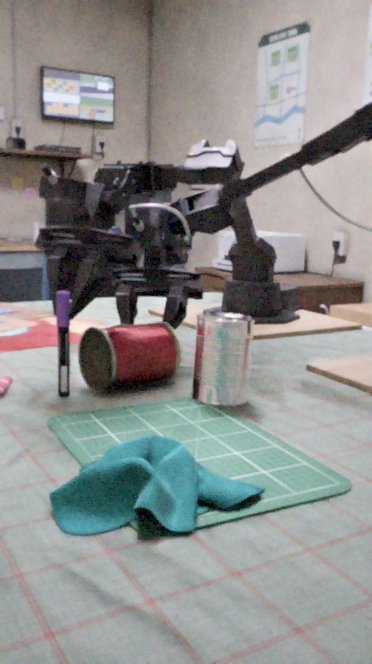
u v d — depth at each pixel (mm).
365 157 2903
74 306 790
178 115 4243
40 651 354
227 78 3748
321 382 923
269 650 360
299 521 510
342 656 357
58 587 413
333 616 392
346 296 2921
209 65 3893
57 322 795
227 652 358
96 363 881
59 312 791
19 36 3999
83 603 397
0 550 455
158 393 845
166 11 4268
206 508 519
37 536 475
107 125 4424
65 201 769
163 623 381
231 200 950
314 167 3189
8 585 414
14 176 4142
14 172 4137
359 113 857
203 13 3904
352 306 2698
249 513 515
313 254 3244
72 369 953
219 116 3846
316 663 351
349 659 355
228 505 516
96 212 810
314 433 712
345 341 1217
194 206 978
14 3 3947
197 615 389
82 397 818
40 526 490
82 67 4253
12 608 390
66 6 4123
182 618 386
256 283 1326
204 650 359
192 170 1025
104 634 369
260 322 1301
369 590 420
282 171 925
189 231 972
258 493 540
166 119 4380
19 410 759
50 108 4112
